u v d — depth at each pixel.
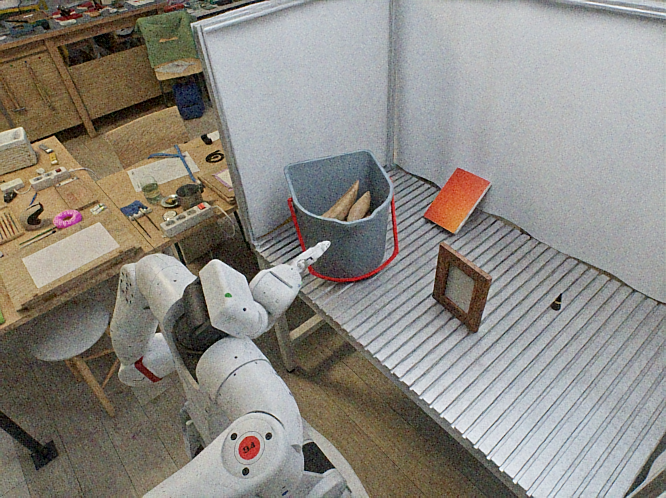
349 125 1.594
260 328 0.975
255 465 0.552
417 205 1.642
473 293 1.137
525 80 1.245
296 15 1.246
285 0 1.167
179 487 0.540
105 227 1.746
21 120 3.602
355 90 1.539
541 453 0.971
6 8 4.111
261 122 1.353
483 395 1.091
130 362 0.987
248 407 0.610
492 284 1.351
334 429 1.865
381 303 1.313
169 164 2.116
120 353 0.966
